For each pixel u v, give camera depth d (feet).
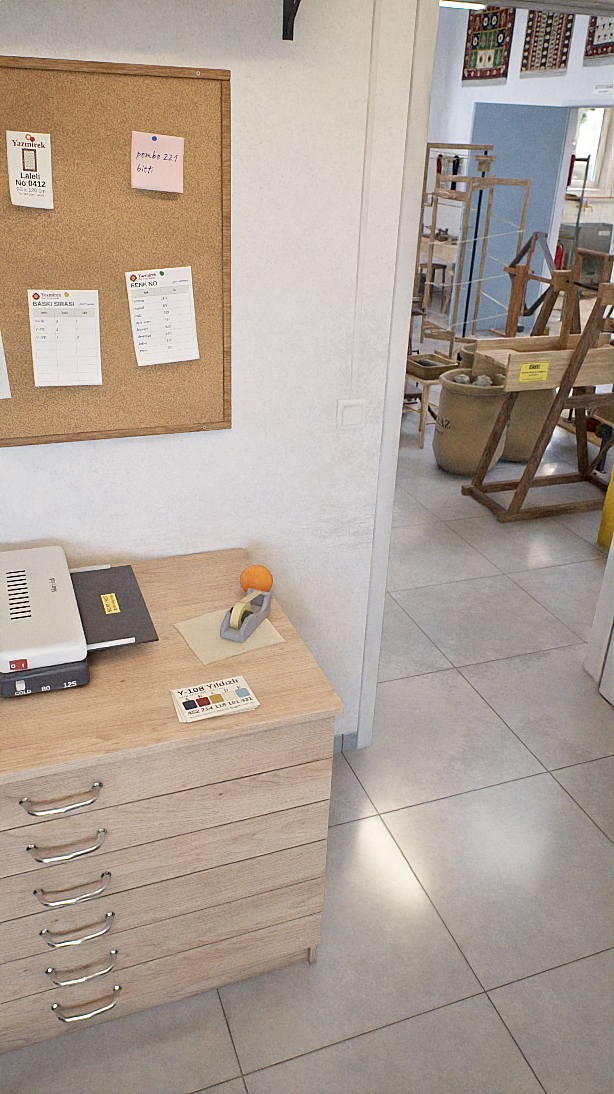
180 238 6.031
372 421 7.299
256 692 5.471
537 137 26.091
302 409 7.013
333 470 7.378
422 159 6.402
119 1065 5.858
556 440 18.366
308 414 7.053
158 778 5.157
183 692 5.420
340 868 7.494
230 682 5.537
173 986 6.058
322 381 6.964
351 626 8.229
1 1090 5.679
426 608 11.656
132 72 5.450
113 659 5.748
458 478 16.118
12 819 4.906
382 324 6.928
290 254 6.404
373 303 6.819
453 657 10.587
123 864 5.368
